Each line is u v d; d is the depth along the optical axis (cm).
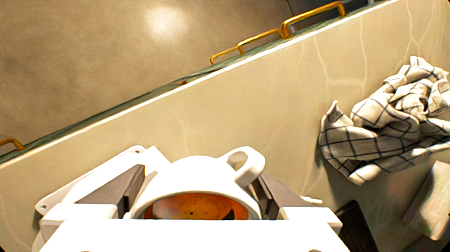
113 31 98.8
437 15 33.7
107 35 98.4
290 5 122.1
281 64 27.0
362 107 29.6
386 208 40.0
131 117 23.0
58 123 100.0
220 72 24.9
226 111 26.1
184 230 6.2
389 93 31.5
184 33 108.4
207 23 110.7
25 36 89.1
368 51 30.7
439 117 39.1
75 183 22.2
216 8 110.4
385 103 27.6
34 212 22.0
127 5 98.2
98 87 101.9
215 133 26.3
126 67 103.7
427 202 39.9
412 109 27.8
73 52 95.8
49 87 95.9
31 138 97.9
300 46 27.2
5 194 20.8
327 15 130.7
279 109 28.3
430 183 40.8
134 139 23.6
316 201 32.7
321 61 28.7
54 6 89.9
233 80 25.5
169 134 24.6
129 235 5.8
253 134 27.9
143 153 23.5
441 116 39.3
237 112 26.6
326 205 34.8
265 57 26.1
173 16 105.1
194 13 107.7
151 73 107.8
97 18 95.8
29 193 21.5
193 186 9.6
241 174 10.4
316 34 27.6
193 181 9.9
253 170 10.4
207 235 6.1
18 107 93.8
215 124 26.0
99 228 6.0
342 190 35.2
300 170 31.6
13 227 21.6
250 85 26.3
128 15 99.2
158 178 11.1
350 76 30.7
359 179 31.4
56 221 7.1
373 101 28.9
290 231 6.5
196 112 25.0
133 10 99.4
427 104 29.4
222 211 11.9
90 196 8.8
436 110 28.8
